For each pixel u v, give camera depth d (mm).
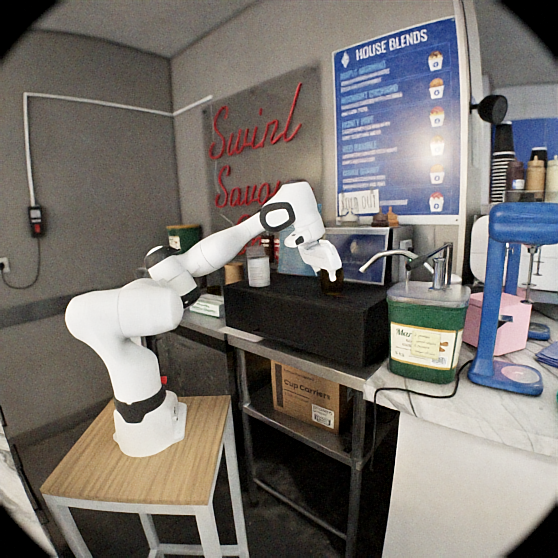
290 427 1125
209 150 2077
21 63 1498
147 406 684
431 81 1177
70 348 1950
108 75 1923
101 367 2123
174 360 1559
